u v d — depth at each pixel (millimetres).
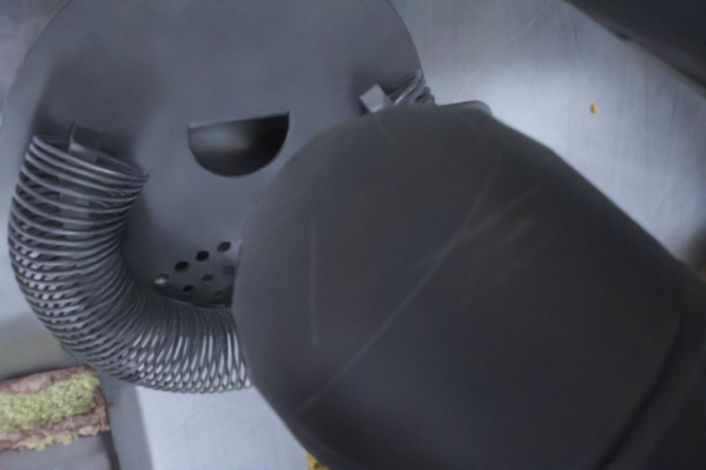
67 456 112
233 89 111
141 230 117
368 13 116
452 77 150
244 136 130
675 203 213
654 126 194
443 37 146
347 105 124
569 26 163
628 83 181
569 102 172
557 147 175
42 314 99
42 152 87
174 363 115
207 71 107
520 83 161
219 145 128
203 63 106
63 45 94
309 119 122
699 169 213
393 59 124
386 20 118
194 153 126
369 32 118
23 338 121
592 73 173
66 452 111
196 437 149
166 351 113
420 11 140
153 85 104
